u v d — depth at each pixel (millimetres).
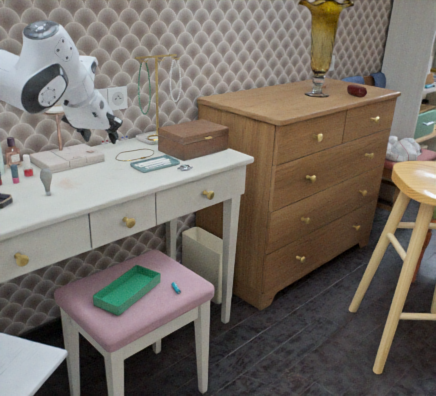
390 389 1737
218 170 1608
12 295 1744
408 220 3048
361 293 2079
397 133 3139
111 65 1723
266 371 1793
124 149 1739
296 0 2318
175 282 1500
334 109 1981
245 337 1962
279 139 1798
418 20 2854
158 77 1887
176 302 1410
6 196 1275
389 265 2533
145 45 1797
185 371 1775
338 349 1920
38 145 1626
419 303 2231
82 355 1829
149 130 1942
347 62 2817
